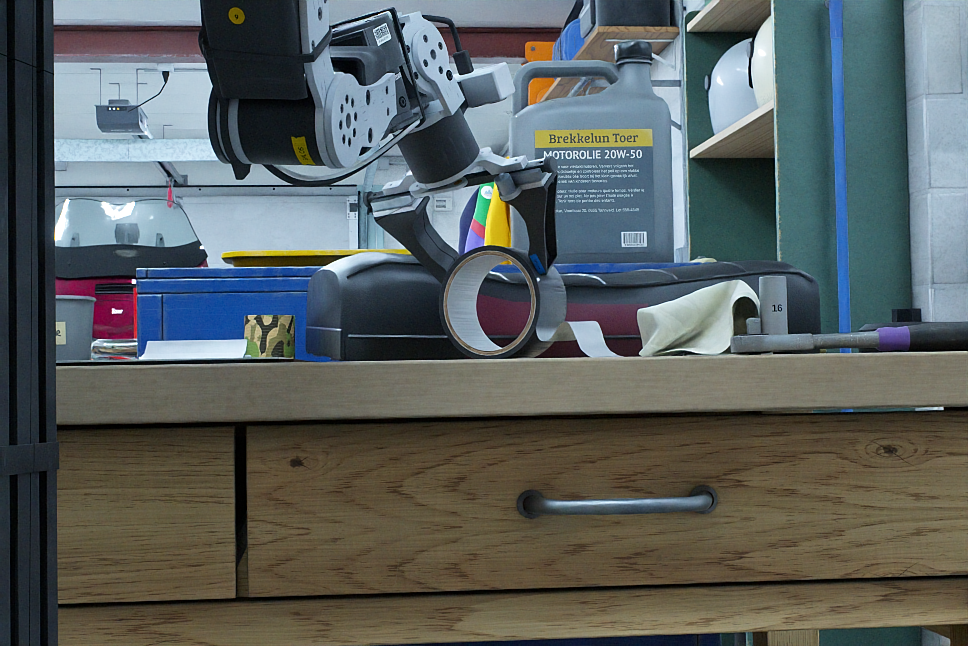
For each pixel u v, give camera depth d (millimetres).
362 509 1113
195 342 1397
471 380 1074
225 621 1106
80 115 9182
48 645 886
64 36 6922
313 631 1112
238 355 1369
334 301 1420
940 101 3255
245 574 1693
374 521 1113
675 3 5511
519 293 1390
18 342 865
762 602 1145
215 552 1101
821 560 1145
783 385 1096
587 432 1131
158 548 1097
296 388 1062
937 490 1156
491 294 1378
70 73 7942
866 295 3325
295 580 1106
